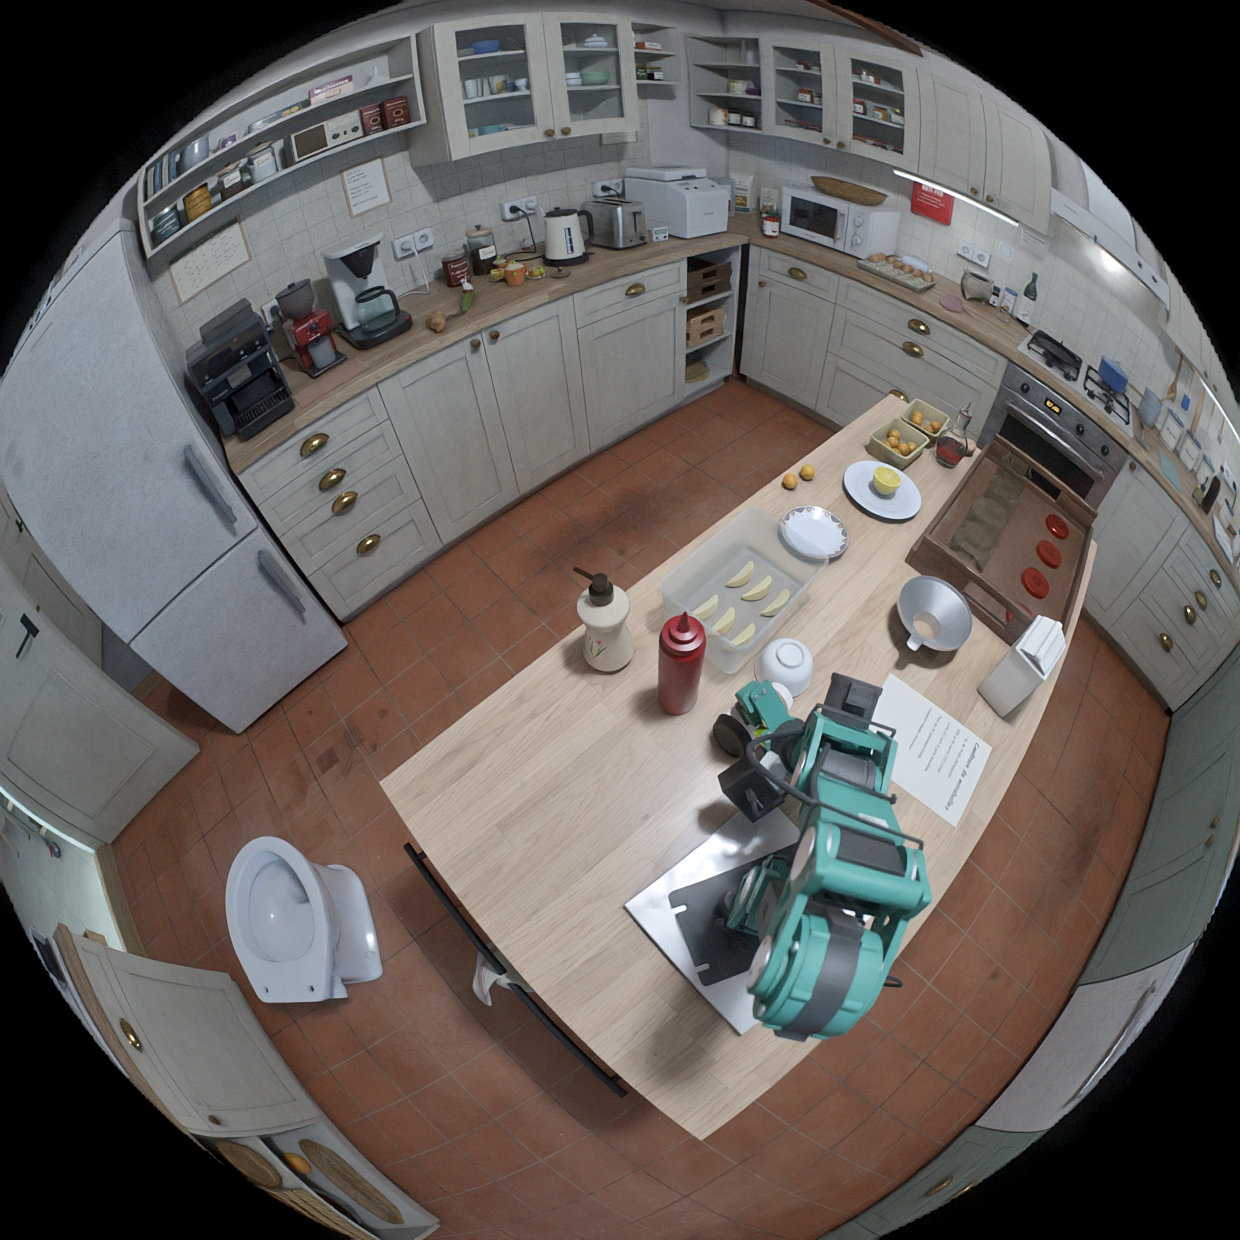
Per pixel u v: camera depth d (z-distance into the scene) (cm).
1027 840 131.8
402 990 123.8
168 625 121.1
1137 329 99.8
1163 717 142.6
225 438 125.4
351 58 62.6
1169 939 49.8
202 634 133.3
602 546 208.7
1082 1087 30.9
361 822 153.4
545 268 167.9
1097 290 108.1
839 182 169.5
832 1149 85.2
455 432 171.1
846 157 162.0
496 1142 95.4
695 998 52.1
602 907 59.2
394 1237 42.8
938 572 79.3
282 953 106.0
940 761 65.2
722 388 267.1
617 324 184.7
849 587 82.3
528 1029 118.1
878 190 165.9
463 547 213.5
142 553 102.6
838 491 94.5
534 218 181.1
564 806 66.5
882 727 45.0
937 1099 87.3
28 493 58.8
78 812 119.4
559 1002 52.7
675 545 206.9
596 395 204.2
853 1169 77.4
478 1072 109.8
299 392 132.7
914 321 162.2
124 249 47.3
